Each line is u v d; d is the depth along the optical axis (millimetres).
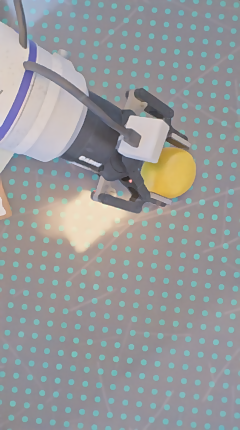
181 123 596
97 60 602
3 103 256
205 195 592
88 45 603
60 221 593
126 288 588
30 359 585
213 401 580
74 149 318
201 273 587
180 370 582
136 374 582
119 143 317
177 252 589
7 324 588
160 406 580
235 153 594
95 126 314
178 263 588
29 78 260
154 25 603
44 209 594
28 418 582
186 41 601
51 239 592
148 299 587
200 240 589
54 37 604
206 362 582
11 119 265
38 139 288
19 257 591
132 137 282
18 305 589
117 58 602
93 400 582
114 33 603
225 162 593
